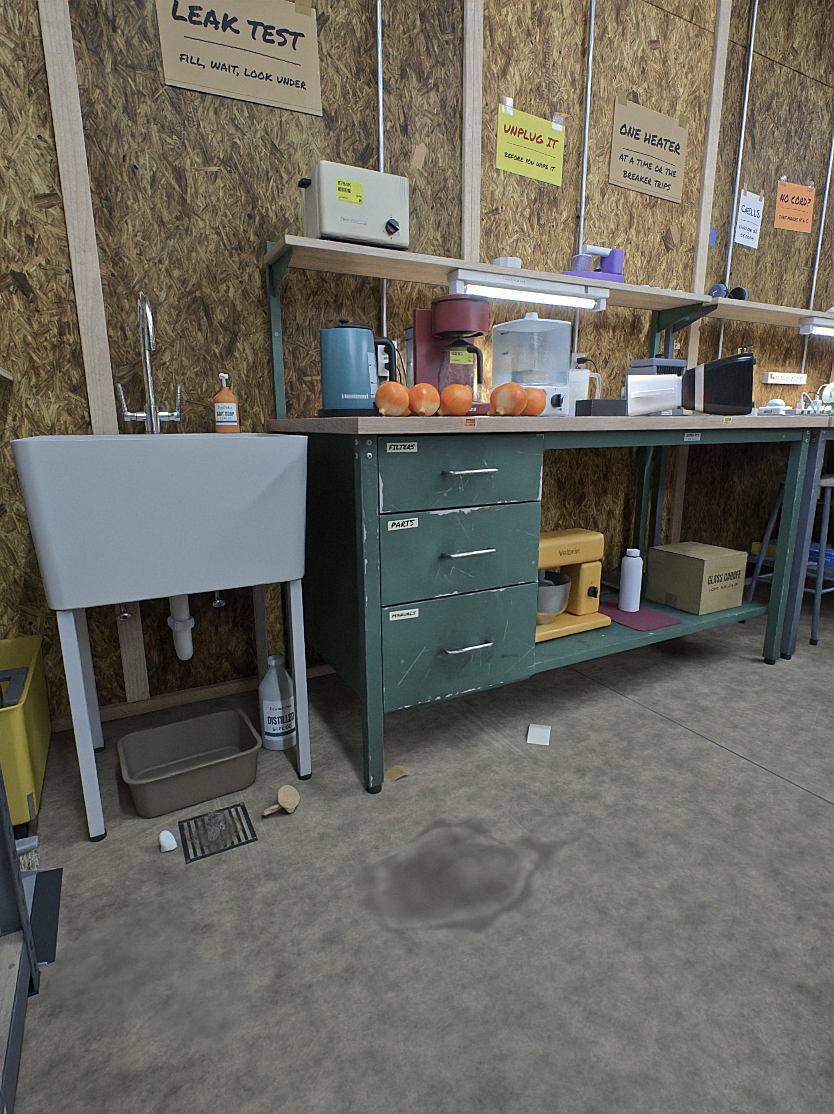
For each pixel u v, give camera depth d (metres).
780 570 2.088
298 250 1.553
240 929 1.047
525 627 1.550
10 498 1.581
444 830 1.297
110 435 1.526
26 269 1.501
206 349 1.736
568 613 1.965
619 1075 0.809
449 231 2.025
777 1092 0.788
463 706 1.863
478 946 1.010
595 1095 0.785
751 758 1.566
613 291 2.067
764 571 3.320
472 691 1.533
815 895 1.114
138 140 1.559
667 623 1.956
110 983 0.947
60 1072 0.817
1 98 1.415
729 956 0.988
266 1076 0.811
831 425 1.965
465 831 1.294
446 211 2.005
